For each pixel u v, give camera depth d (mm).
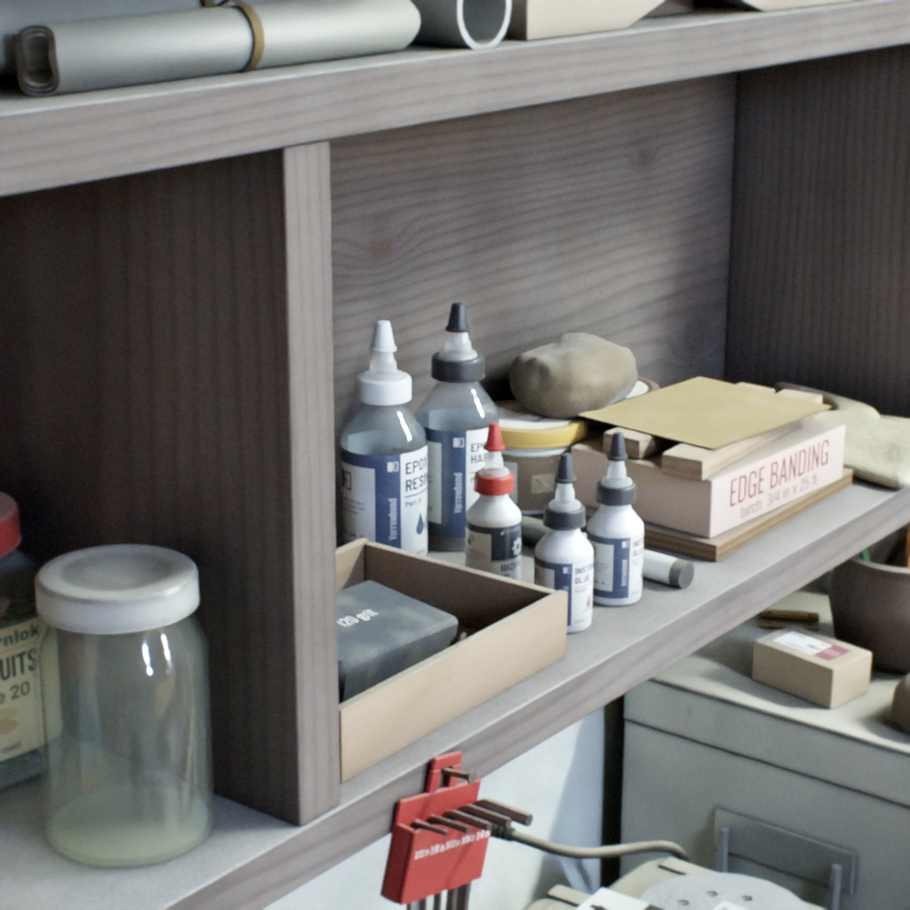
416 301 1310
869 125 1531
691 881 1425
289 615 888
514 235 1386
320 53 854
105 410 933
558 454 1337
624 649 1127
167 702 956
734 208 1624
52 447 965
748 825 1548
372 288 1271
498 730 1036
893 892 1482
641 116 1490
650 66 1034
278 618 893
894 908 1485
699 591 1212
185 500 913
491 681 1055
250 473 882
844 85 1536
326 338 868
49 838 907
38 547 990
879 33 1242
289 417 859
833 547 1329
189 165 860
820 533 1315
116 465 938
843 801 1491
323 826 929
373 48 883
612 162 1469
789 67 1562
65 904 851
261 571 893
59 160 724
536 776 1558
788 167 1584
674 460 1260
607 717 1631
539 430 1326
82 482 957
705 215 1594
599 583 1185
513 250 1388
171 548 927
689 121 1547
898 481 1396
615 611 1180
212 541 908
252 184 839
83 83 750
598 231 1471
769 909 1387
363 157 1239
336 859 943
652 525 1292
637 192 1505
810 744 1496
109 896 857
